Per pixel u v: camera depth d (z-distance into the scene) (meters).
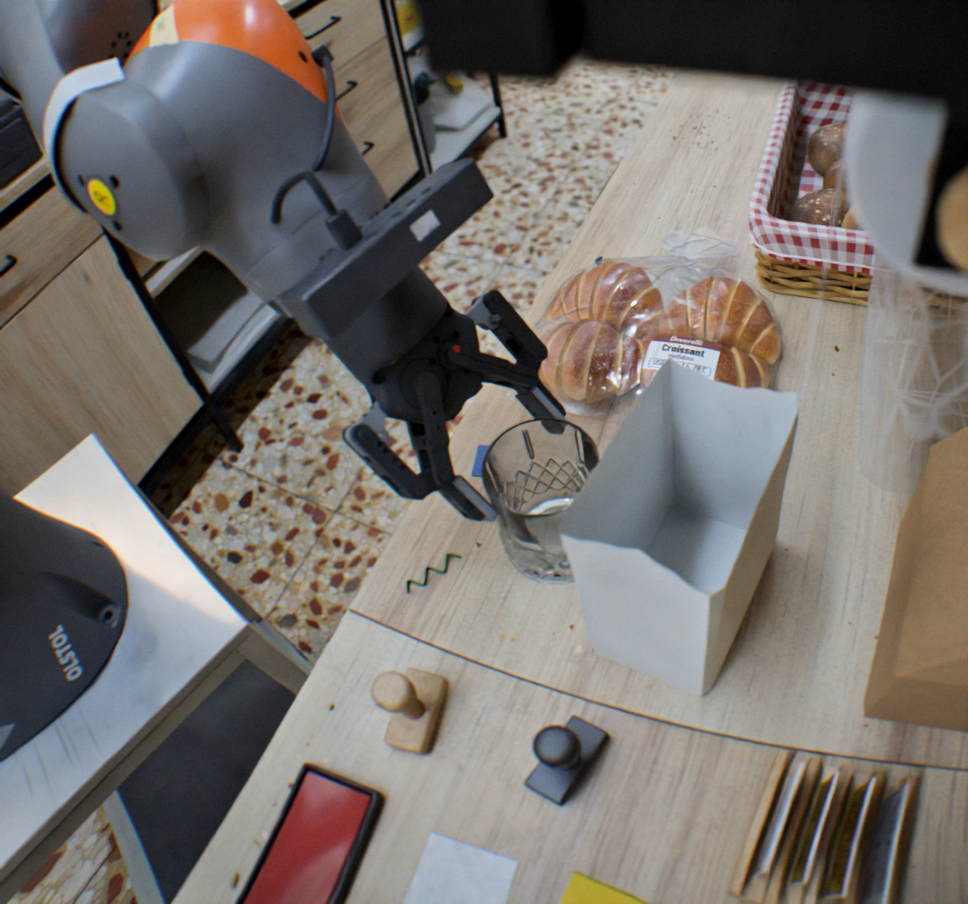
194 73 0.325
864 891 0.267
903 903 0.269
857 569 0.451
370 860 0.291
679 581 0.296
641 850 0.302
